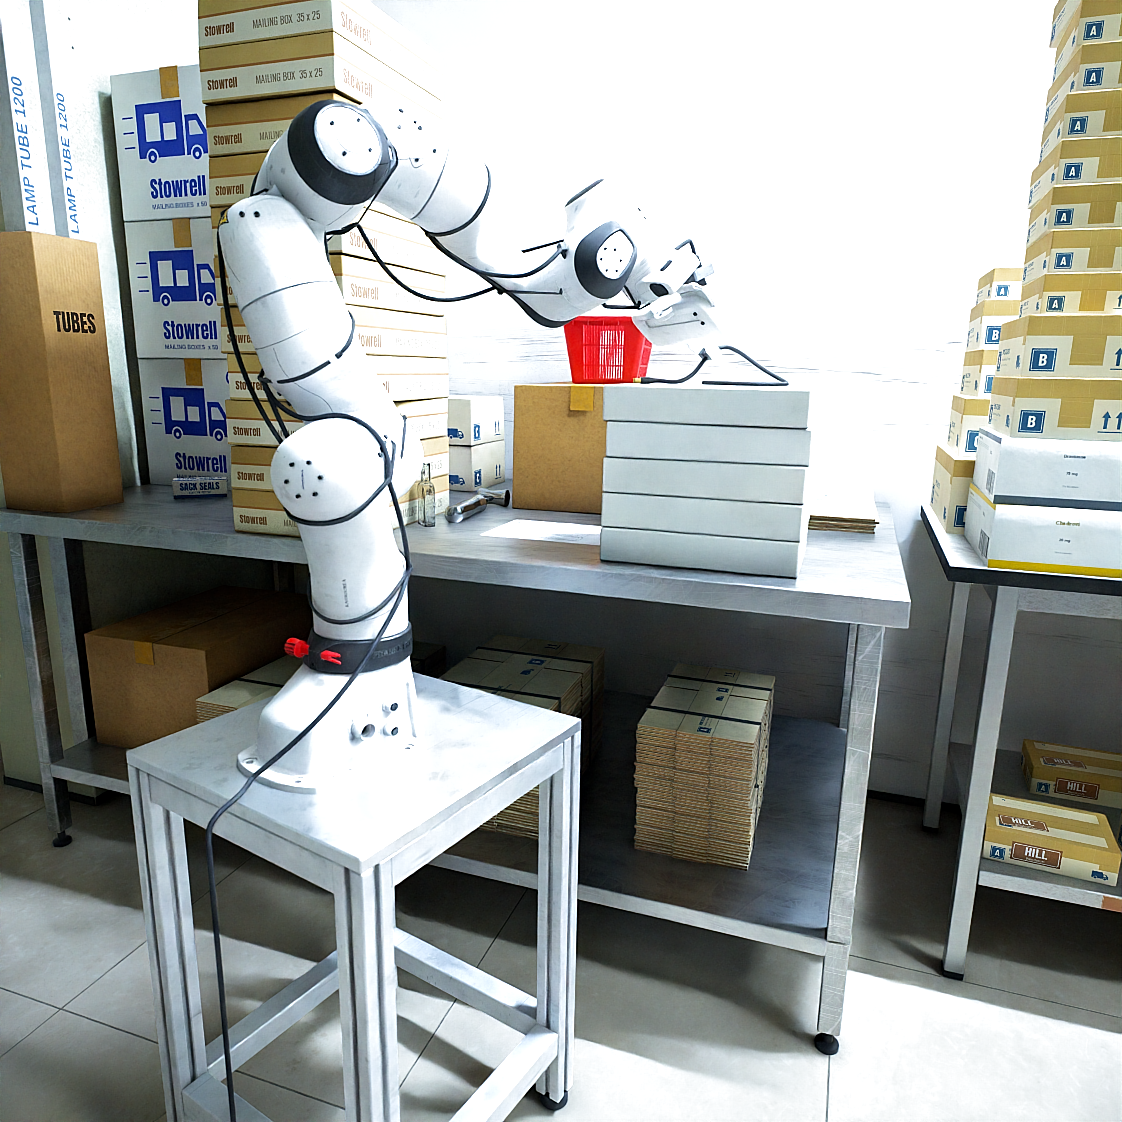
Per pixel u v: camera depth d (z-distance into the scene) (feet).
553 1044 3.768
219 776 3.008
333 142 2.793
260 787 2.935
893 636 6.526
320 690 3.041
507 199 6.823
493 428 6.798
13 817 6.360
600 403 5.433
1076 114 3.825
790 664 6.847
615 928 5.207
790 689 6.891
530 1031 3.802
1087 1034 4.429
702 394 3.906
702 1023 4.461
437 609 7.871
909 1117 3.917
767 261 6.260
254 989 4.653
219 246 2.991
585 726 5.757
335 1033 4.356
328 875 2.627
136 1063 4.150
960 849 4.654
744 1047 4.308
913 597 6.415
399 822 2.724
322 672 3.093
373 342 4.563
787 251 6.199
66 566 6.099
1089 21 3.743
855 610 3.685
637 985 4.729
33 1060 4.158
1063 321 3.954
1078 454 4.007
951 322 5.937
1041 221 4.142
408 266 4.844
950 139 5.707
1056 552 4.119
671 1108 3.945
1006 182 5.651
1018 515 4.138
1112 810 5.300
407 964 4.315
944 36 5.595
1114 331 3.896
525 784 3.258
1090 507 4.036
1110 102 3.771
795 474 3.842
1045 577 4.130
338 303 2.976
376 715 3.116
